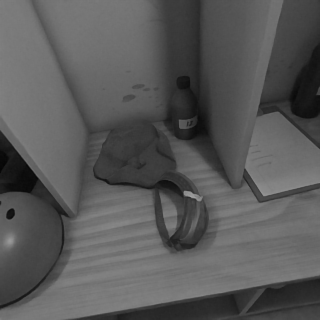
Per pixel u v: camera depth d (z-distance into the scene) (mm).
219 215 455
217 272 380
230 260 391
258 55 289
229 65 392
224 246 410
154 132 660
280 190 474
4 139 689
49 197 547
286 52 602
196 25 528
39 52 451
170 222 458
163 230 439
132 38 532
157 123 709
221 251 404
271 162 531
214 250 407
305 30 567
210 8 435
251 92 327
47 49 493
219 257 397
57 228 448
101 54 549
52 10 474
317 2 524
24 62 387
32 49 424
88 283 394
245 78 339
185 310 657
